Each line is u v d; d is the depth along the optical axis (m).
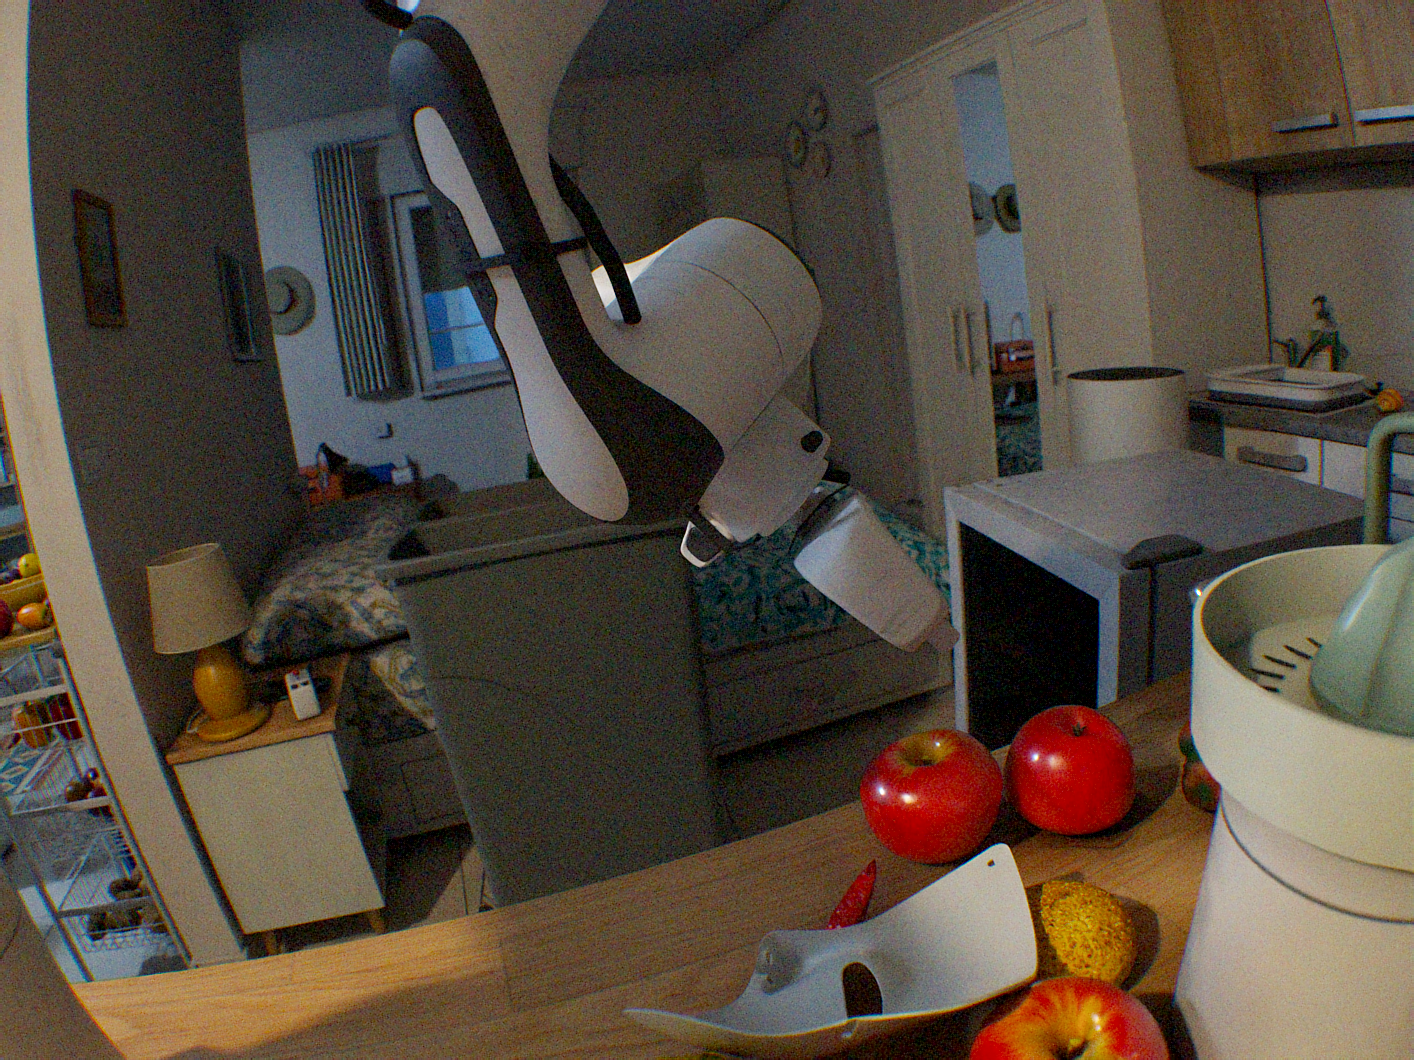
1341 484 1.356
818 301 0.442
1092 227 1.923
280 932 1.717
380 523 2.717
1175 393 1.389
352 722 1.689
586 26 0.322
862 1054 0.326
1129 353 1.919
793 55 4.183
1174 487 1.076
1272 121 1.485
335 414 5.011
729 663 2.189
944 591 2.322
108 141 1.512
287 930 1.725
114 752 1.355
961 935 0.351
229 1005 0.384
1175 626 0.828
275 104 4.081
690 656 1.351
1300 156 1.489
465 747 1.335
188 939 1.463
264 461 2.905
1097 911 0.336
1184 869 0.391
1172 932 0.350
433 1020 0.375
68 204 1.290
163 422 1.806
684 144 5.314
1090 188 1.888
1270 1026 0.213
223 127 2.756
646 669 1.339
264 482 2.848
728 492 0.510
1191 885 0.378
